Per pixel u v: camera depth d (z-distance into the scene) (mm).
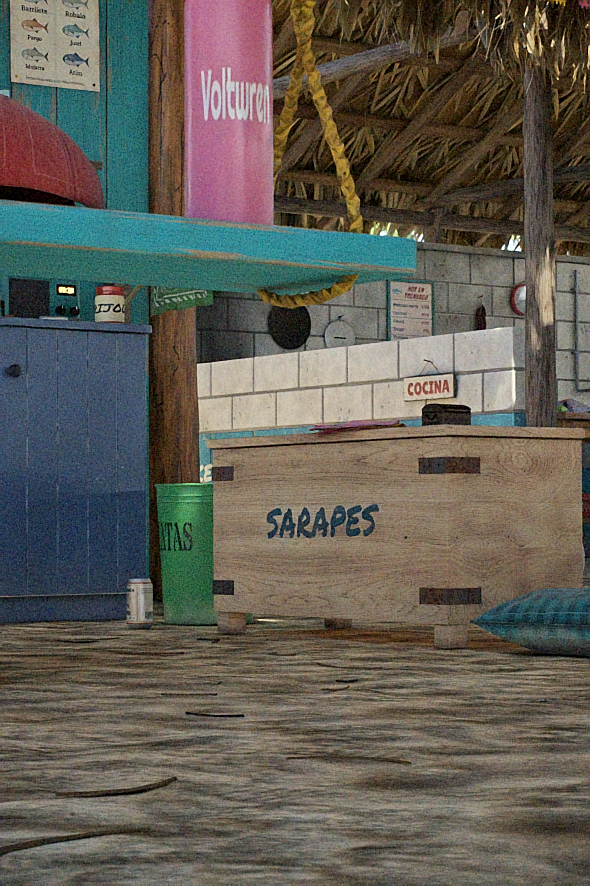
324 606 4617
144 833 1779
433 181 14494
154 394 6188
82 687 3366
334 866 1606
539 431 4418
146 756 2364
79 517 5557
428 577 4321
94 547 5581
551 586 4436
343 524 4565
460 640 4293
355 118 13351
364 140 13758
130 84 6175
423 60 12992
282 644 4487
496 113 13904
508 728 2652
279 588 4760
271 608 4785
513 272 14628
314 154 13655
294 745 2461
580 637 3972
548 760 2302
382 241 1724
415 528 4359
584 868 1580
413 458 4369
